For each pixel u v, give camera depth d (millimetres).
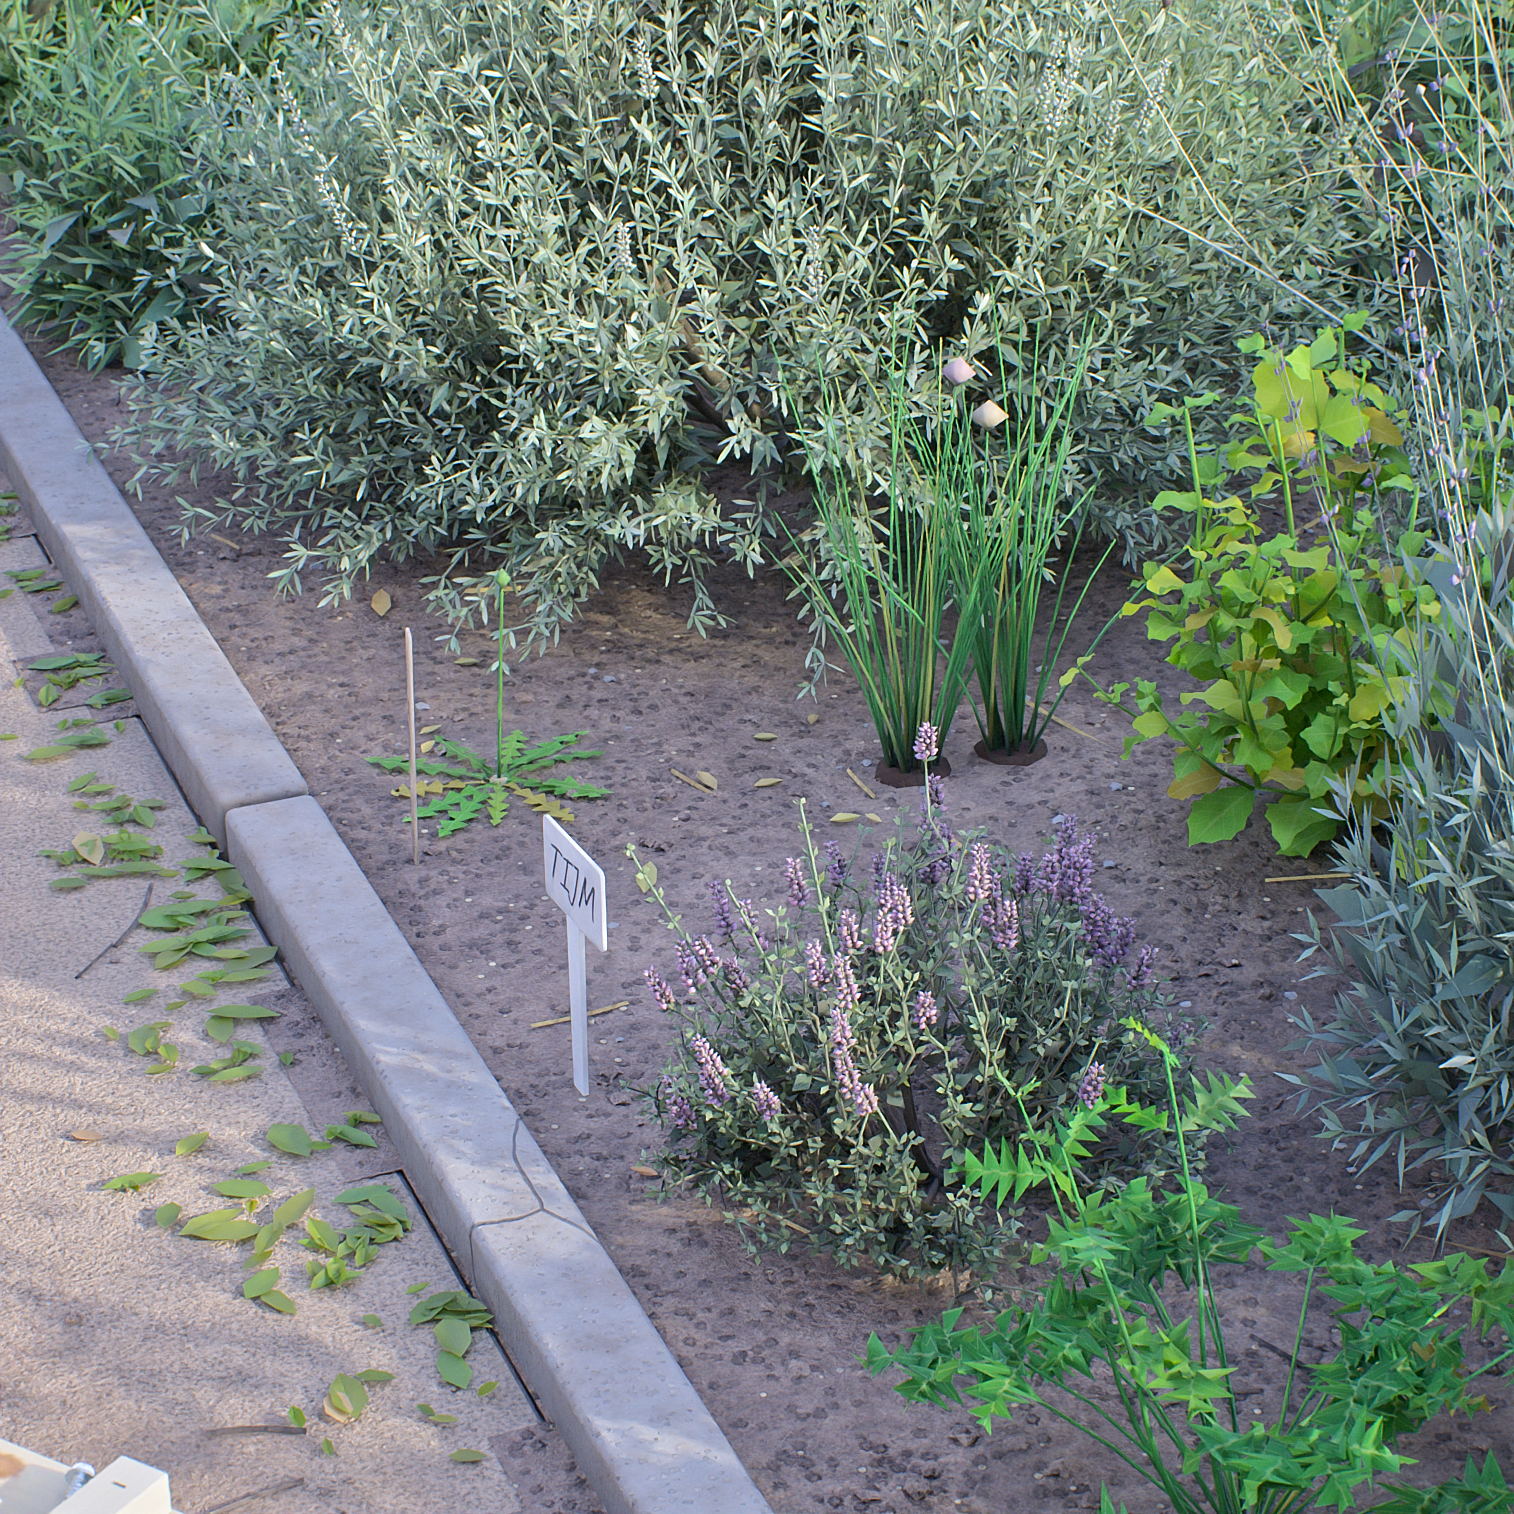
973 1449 1774
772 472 2627
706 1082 1854
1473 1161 1934
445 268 2554
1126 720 2465
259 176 2708
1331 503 2419
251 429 2749
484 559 2597
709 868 2287
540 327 2560
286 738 2464
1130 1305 1651
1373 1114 2029
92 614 2627
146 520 2788
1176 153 2606
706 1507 1698
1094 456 2571
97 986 2194
